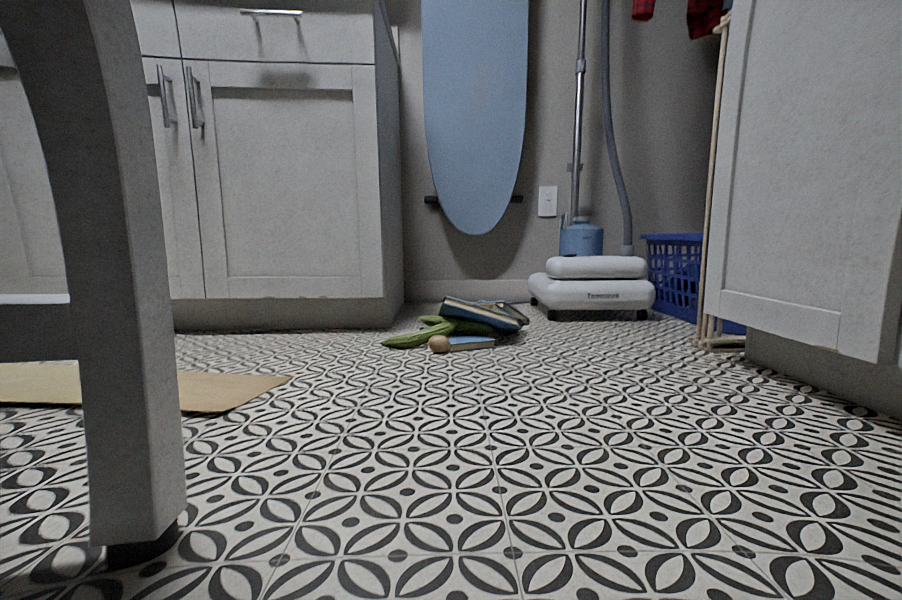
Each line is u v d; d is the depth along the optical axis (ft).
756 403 2.542
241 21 3.814
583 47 5.452
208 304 4.430
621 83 5.901
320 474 1.795
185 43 3.824
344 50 3.867
